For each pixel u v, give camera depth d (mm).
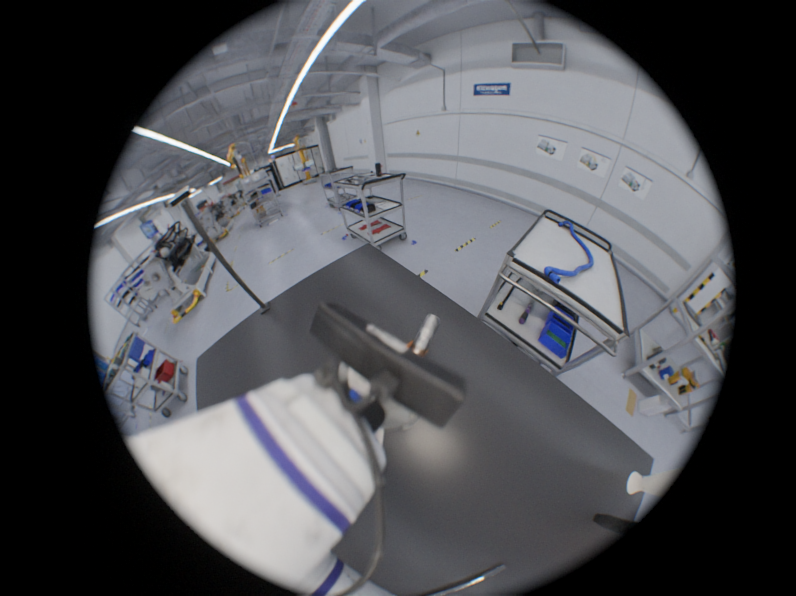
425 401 86
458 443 342
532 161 2400
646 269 1465
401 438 360
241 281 521
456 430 367
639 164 815
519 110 1822
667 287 1111
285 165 7476
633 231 1477
